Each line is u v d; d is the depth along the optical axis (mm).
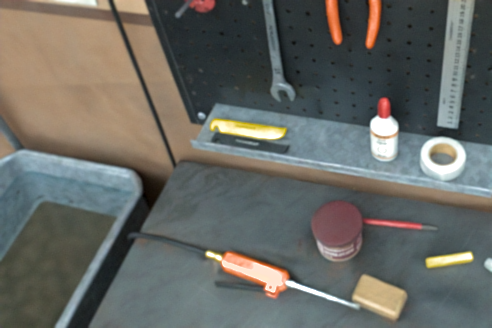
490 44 642
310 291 774
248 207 887
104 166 974
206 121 798
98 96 904
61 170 996
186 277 803
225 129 782
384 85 725
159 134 948
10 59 879
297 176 956
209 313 767
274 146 761
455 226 865
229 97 807
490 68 692
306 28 680
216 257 804
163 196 900
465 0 601
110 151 1025
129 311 766
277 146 761
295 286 779
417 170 740
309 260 825
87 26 782
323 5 648
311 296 786
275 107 803
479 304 779
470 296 787
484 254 832
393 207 889
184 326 753
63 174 1004
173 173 932
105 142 1006
